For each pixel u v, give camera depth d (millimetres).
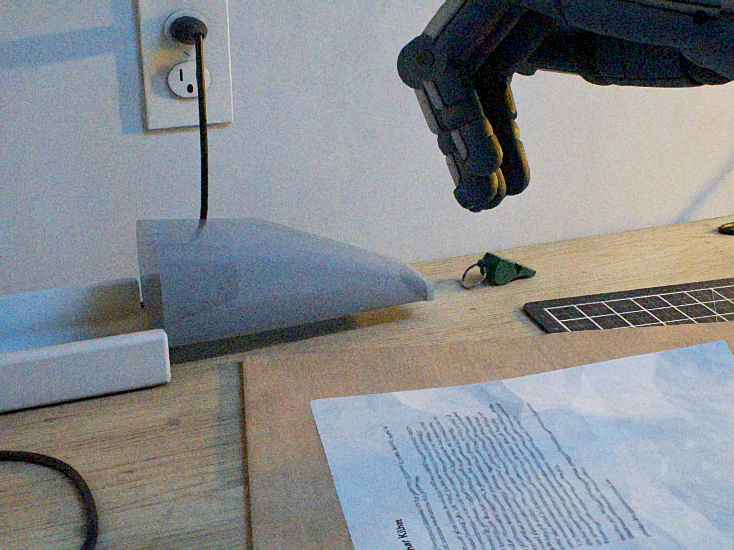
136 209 825
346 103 863
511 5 314
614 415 651
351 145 878
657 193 1020
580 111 954
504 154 350
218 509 569
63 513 565
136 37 780
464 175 322
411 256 937
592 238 991
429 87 306
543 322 798
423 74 304
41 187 790
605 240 985
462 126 307
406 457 610
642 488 575
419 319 813
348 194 892
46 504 574
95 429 653
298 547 530
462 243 953
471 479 587
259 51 820
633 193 1009
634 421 643
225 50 804
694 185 1035
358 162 885
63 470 601
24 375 664
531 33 344
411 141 898
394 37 859
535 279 891
